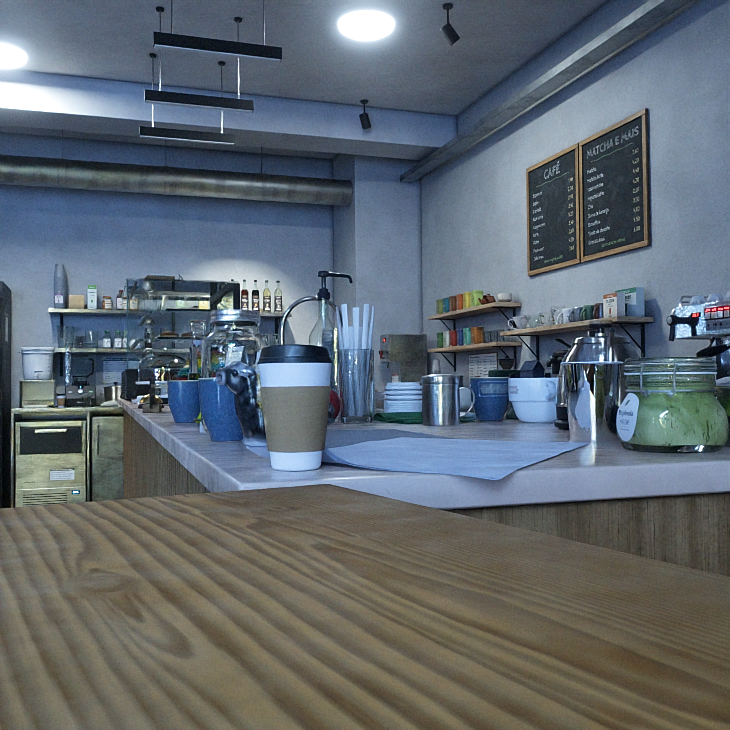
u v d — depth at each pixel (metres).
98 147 6.796
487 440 1.009
